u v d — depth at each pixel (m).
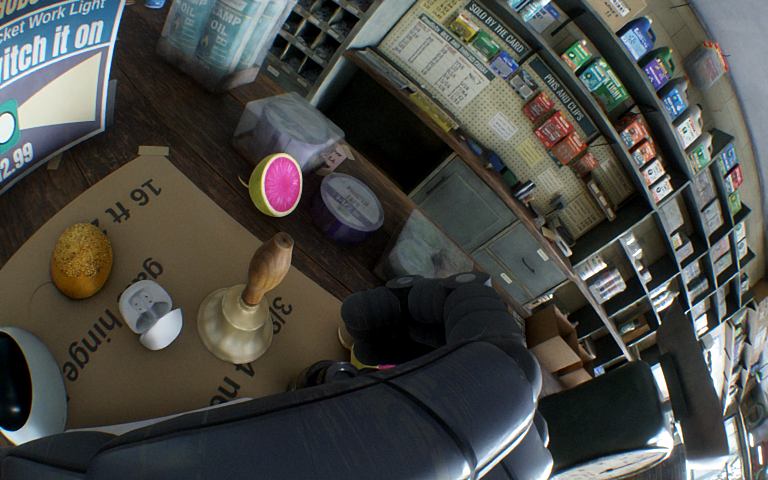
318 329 0.320
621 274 1.801
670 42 0.859
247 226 0.332
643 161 1.130
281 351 0.275
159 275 0.225
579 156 1.472
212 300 0.242
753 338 1.268
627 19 0.757
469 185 1.435
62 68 0.105
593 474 0.306
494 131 1.564
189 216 0.281
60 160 0.168
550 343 0.567
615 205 1.542
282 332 0.288
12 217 0.099
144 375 0.168
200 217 0.291
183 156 0.312
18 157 0.098
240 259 0.301
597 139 1.376
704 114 0.976
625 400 0.285
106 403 0.127
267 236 0.345
